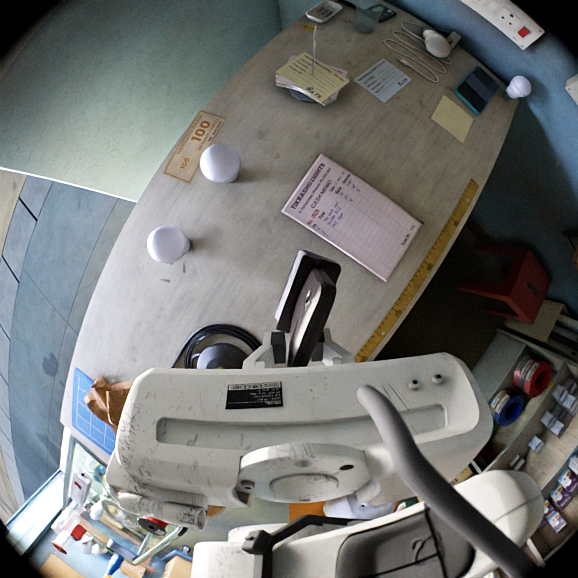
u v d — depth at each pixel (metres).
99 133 0.451
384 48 0.373
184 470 0.095
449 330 1.355
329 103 0.402
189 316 0.465
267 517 1.612
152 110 0.556
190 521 0.082
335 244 0.431
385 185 0.421
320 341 0.182
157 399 0.130
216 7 0.390
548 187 0.538
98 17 0.193
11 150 0.248
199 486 0.091
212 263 0.451
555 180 0.485
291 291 0.258
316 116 0.407
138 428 0.112
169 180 0.433
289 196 0.431
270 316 0.459
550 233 0.695
